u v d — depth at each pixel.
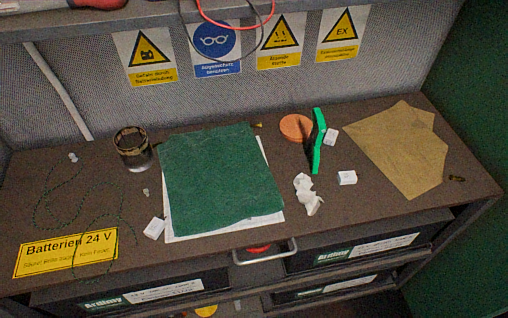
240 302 1.383
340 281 1.276
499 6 0.789
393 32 0.914
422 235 1.055
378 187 0.854
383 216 0.801
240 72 0.910
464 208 1.007
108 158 0.917
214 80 0.914
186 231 0.748
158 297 0.986
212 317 1.346
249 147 0.904
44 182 0.866
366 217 0.799
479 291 1.003
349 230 0.958
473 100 0.907
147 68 0.840
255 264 1.109
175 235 0.750
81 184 0.862
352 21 0.859
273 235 0.770
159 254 0.741
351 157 0.917
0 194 0.843
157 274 0.878
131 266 0.724
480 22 0.846
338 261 1.078
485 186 0.855
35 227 0.784
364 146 0.941
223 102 0.983
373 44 0.932
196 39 0.807
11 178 0.875
